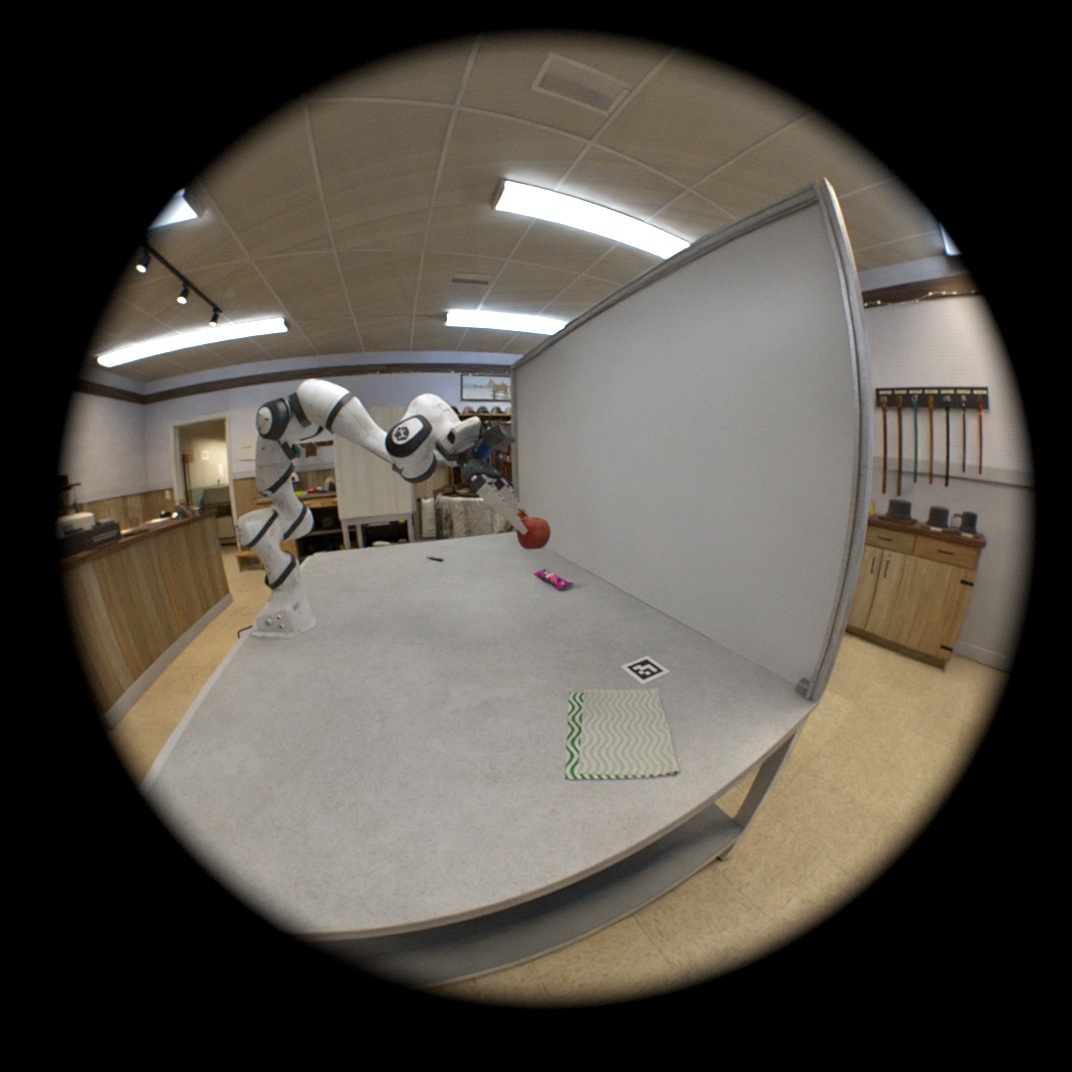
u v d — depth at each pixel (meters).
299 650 0.754
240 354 2.833
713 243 0.615
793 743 0.536
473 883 0.262
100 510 1.814
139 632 1.110
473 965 0.308
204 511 2.095
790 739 0.529
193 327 1.855
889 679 1.220
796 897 0.437
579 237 1.822
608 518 1.261
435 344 3.945
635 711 0.586
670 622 0.948
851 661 1.483
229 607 2.308
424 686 0.674
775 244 0.491
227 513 5.127
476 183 1.250
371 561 1.587
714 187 1.167
